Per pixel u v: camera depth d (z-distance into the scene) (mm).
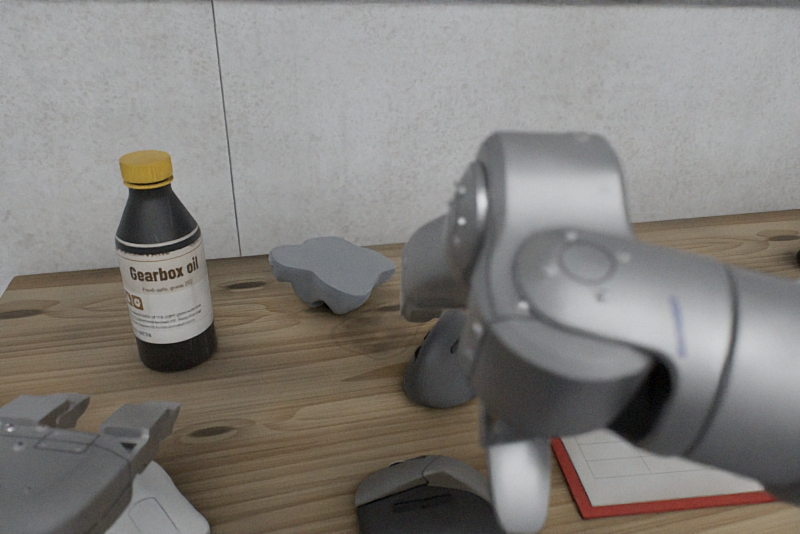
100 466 284
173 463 479
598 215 185
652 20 784
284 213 780
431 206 828
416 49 726
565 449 500
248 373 579
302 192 773
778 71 869
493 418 535
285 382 569
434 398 529
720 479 475
